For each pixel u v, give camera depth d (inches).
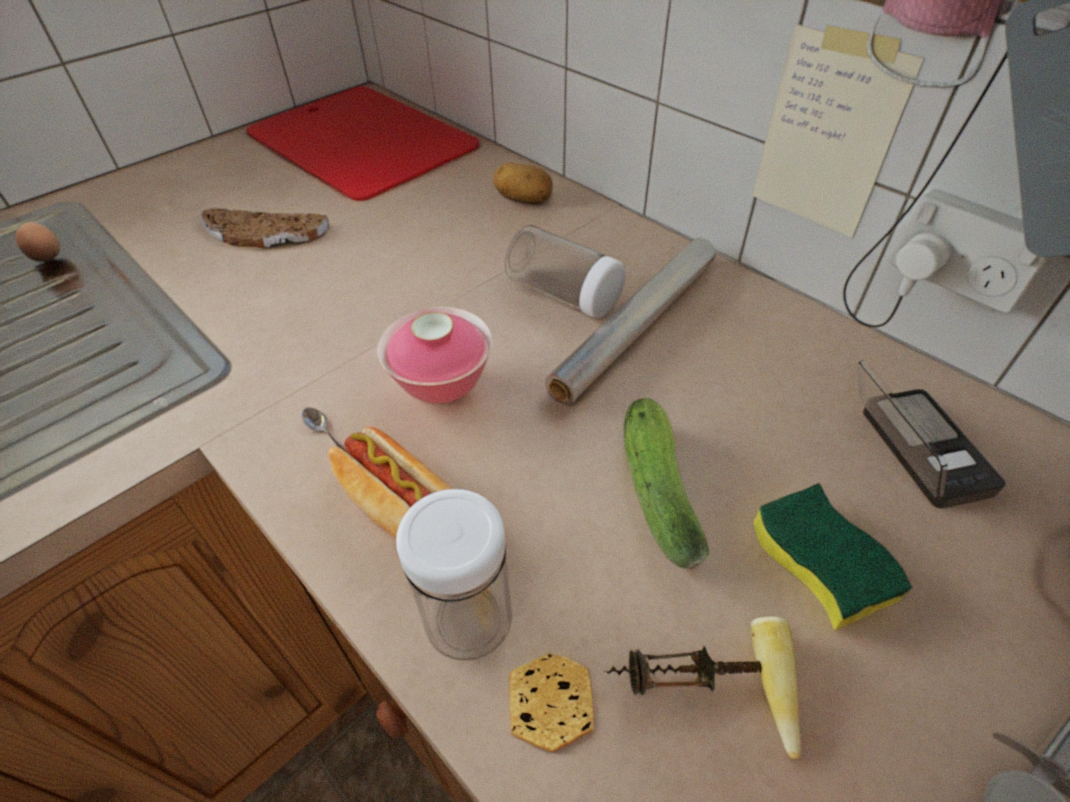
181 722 34.16
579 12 31.26
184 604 29.71
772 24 25.04
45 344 29.21
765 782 16.91
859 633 19.54
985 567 20.95
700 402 25.99
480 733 17.81
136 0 35.87
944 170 23.39
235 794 42.11
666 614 20.03
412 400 26.28
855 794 16.70
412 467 21.84
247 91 42.43
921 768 17.08
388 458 21.83
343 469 21.87
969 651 19.13
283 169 39.39
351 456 22.51
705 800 16.65
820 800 16.62
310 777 48.15
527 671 18.81
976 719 17.87
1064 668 18.76
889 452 24.15
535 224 34.90
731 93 27.77
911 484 23.17
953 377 26.73
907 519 22.20
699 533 20.41
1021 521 22.08
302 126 42.62
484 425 25.33
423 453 24.43
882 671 18.78
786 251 29.92
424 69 42.49
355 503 21.91
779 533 20.72
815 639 19.44
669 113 30.57
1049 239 20.19
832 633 19.55
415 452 24.47
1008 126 21.33
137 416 25.68
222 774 39.71
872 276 27.60
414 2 39.66
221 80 40.99
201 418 25.78
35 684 26.71
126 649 28.66
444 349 23.90
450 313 26.35
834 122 25.24
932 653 19.11
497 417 25.60
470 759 17.37
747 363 27.46
